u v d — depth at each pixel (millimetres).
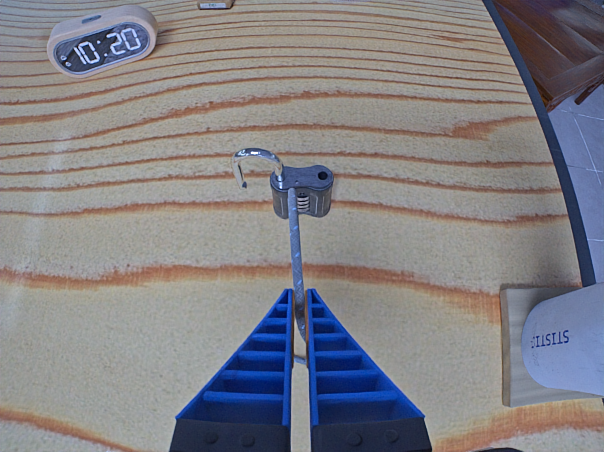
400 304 289
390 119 370
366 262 304
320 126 362
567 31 1185
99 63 388
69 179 333
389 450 82
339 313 286
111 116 369
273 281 295
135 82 393
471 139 364
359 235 314
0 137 360
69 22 336
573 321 196
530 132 376
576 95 1596
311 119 366
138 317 278
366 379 113
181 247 305
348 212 323
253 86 386
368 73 399
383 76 398
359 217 321
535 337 239
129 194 326
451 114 378
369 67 404
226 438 85
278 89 384
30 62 423
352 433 87
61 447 226
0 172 337
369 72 400
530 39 1130
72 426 233
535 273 302
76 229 309
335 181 336
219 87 385
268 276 297
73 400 243
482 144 362
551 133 382
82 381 250
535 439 237
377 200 329
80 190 327
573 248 313
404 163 347
